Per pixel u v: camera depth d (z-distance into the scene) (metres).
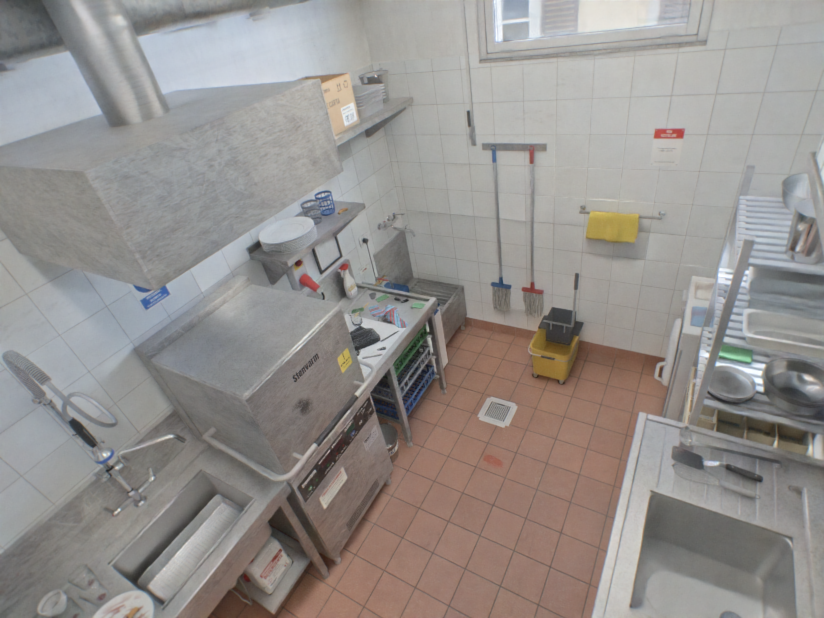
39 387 1.698
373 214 3.476
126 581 1.847
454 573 2.500
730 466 1.775
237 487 2.128
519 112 2.847
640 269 3.065
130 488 2.081
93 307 1.906
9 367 1.594
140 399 2.156
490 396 3.476
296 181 1.622
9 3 1.328
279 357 1.904
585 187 2.922
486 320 4.046
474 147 3.133
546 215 3.169
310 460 2.175
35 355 1.759
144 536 2.048
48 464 1.868
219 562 1.819
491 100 2.888
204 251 1.360
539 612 2.289
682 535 1.851
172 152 1.223
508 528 2.651
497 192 3.217
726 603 1.715
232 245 2.440
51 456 1.872
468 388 3.576
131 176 1.146
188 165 1.268
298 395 2.021
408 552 2.631
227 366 1.911
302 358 1.999
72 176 1.096
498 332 4.052
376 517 2.834
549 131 2.826
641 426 2.014
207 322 2.209
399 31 2.921
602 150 2.740
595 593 2.317
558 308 3.473
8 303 1.658
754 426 2.229
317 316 2.102
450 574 2.499
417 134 3.290
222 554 1.844
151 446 2.209
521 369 3.651
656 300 3.140
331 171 1.767
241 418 1.902
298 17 2.541
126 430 2.125
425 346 3.308
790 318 1.736
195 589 1.748
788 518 1.629
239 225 1.450
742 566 1.782
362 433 2.539
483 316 4.035
